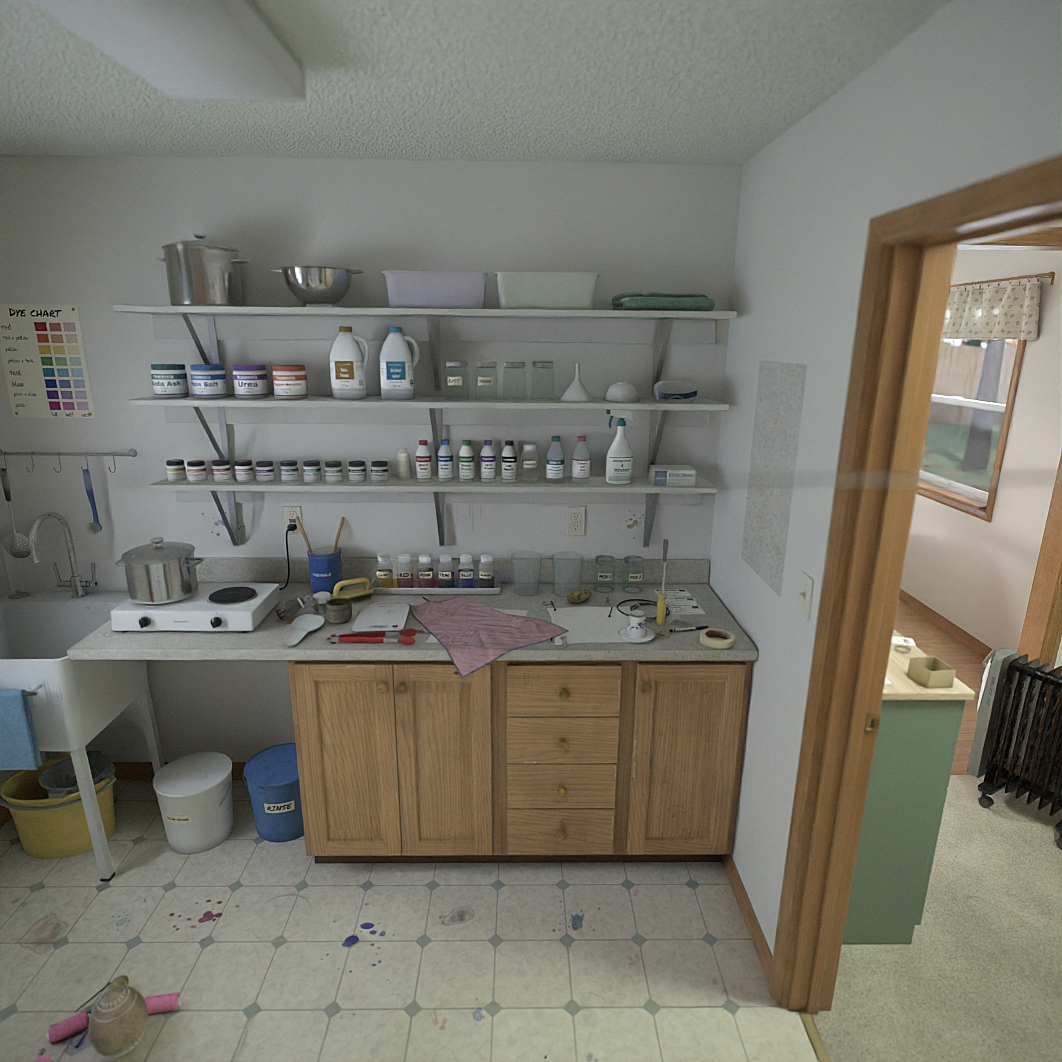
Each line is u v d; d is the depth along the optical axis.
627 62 1.483
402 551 2.693
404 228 2.376
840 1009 1.961
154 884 2.384
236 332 2.442
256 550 2.683
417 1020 1.918
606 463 2.610
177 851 2.526
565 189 2.350
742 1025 1.913
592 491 2.433
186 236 2.373
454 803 2.314
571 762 2.276
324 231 2.375
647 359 2.508
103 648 2.120
